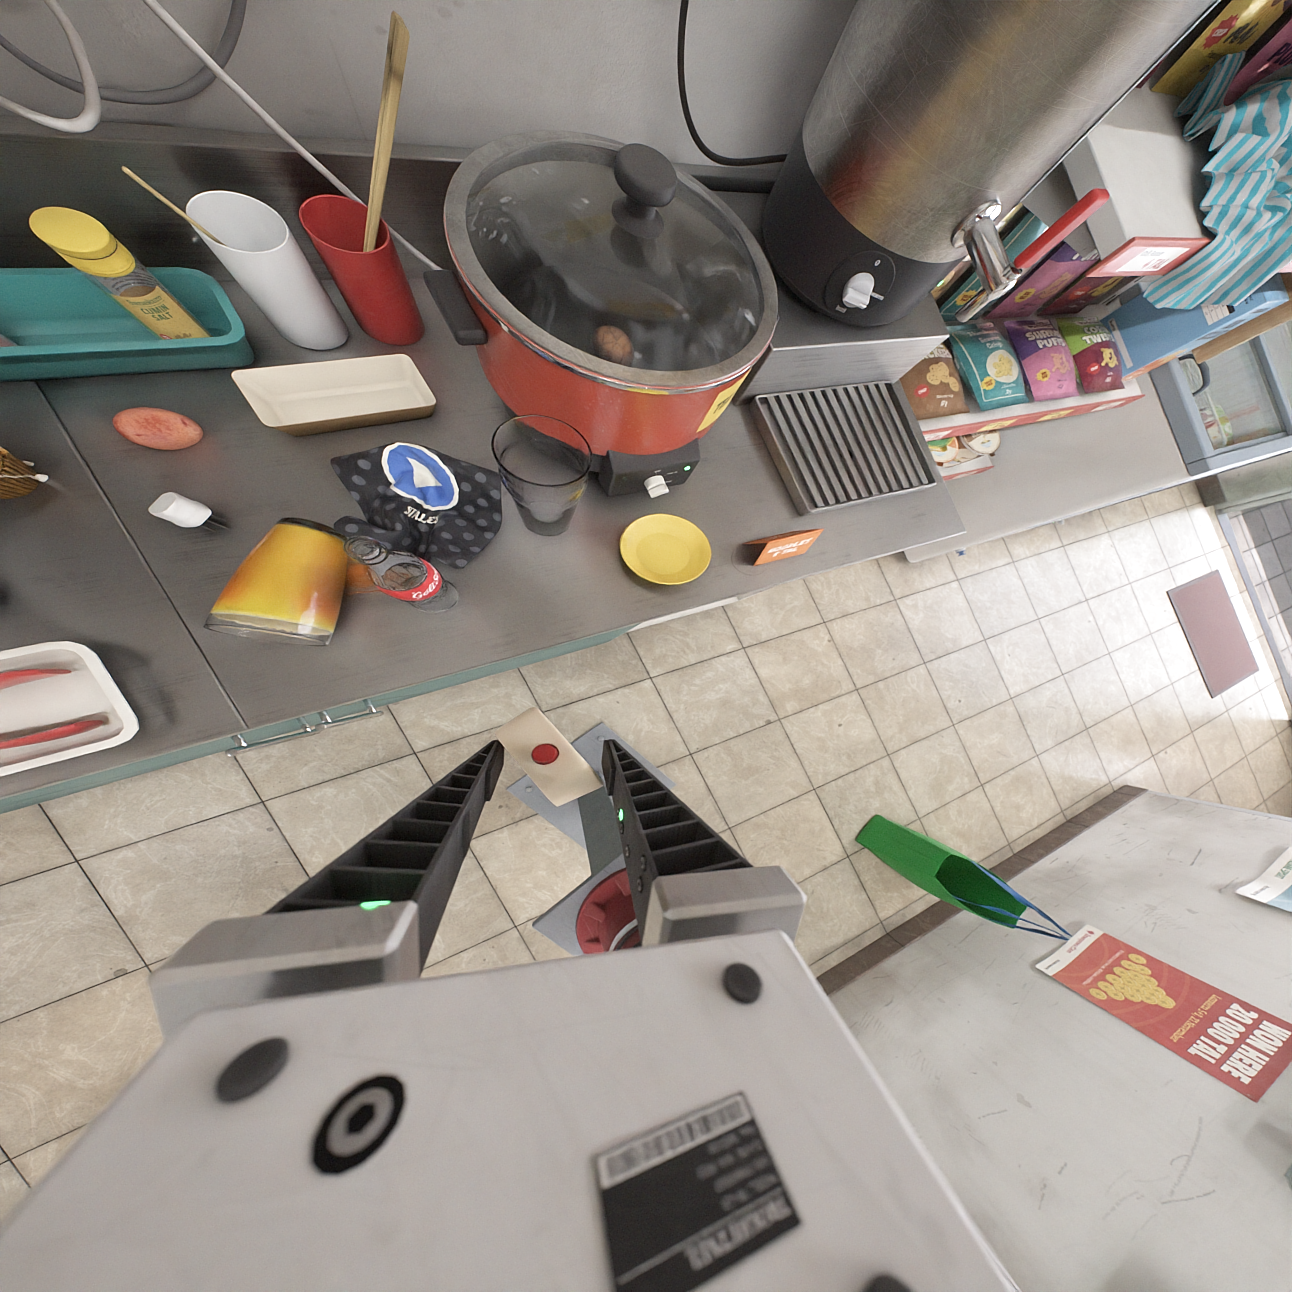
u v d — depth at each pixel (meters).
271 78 0.298
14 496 0.341
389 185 0.359
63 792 0.748
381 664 0.410
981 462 1.200
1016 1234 0.809
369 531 0.371
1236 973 1.126
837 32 0.362
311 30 0.282
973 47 0.264
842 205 0.361
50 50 0.262
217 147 0.308
